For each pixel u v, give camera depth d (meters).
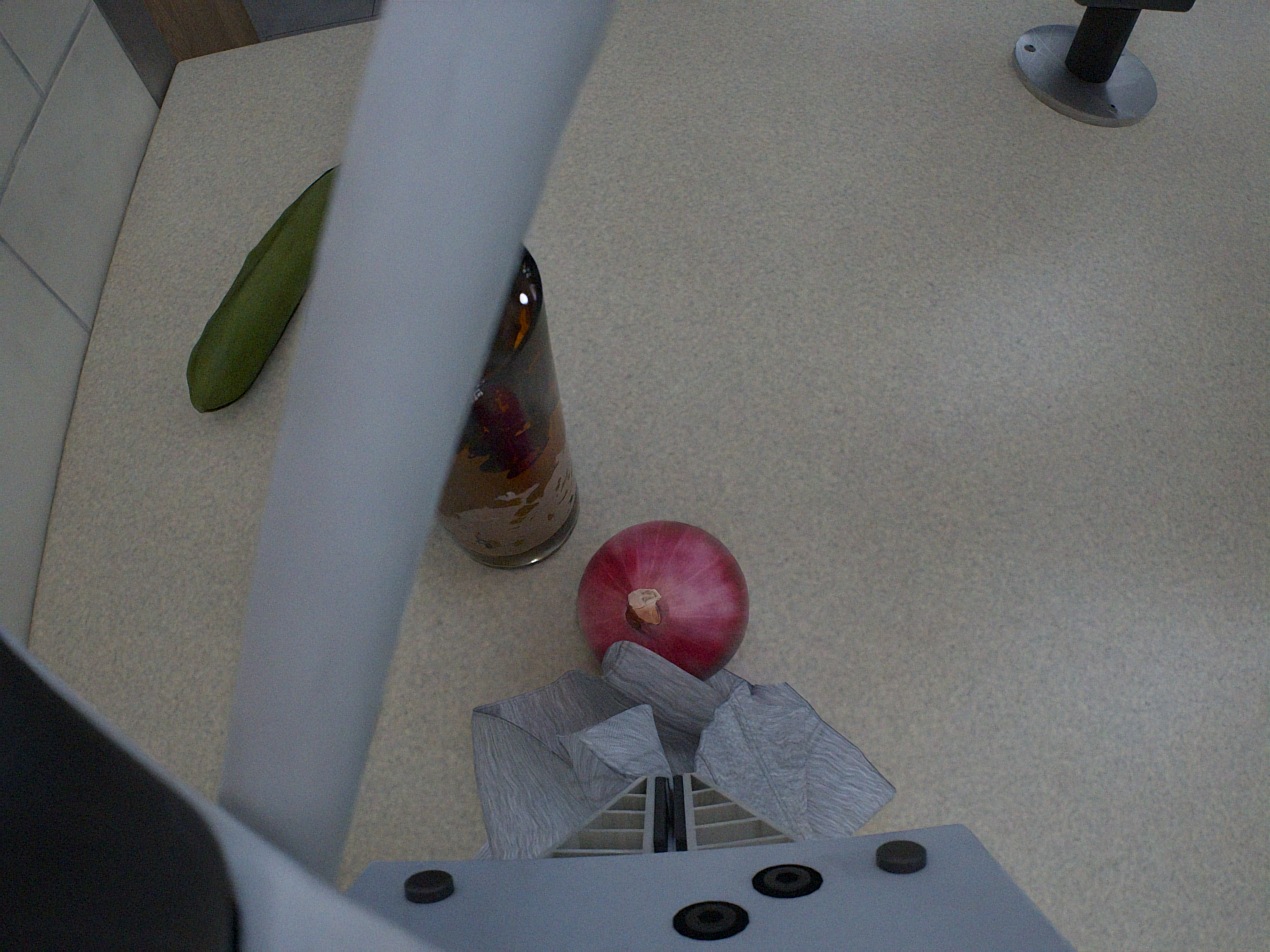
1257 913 0.269
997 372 0.380
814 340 0.392
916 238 0.417
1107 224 0.418
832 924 0.079
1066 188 0.430
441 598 0.346
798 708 0.291
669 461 0.368
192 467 0.380
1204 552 0.336
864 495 0.357
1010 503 0.351
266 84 0.504
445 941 0.081
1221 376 0.374
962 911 0.077
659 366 0.390
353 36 0.520
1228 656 0.315
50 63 0.387
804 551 0.347
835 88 0.470
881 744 0.311
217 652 0.340
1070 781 0.299
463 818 0.307
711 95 0.471
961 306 0.397
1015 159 0.441
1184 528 0.341
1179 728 0.304
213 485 0.375
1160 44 0.490
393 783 0.314
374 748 0.320
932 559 0.342
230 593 0.351
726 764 0.206
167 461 0.382
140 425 0.392
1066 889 0.282
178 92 0.510
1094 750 0.304
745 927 0.080
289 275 0.390
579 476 0.367
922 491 0.356
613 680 0.284
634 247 0.422
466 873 0.098
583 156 0.453
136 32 0.474
